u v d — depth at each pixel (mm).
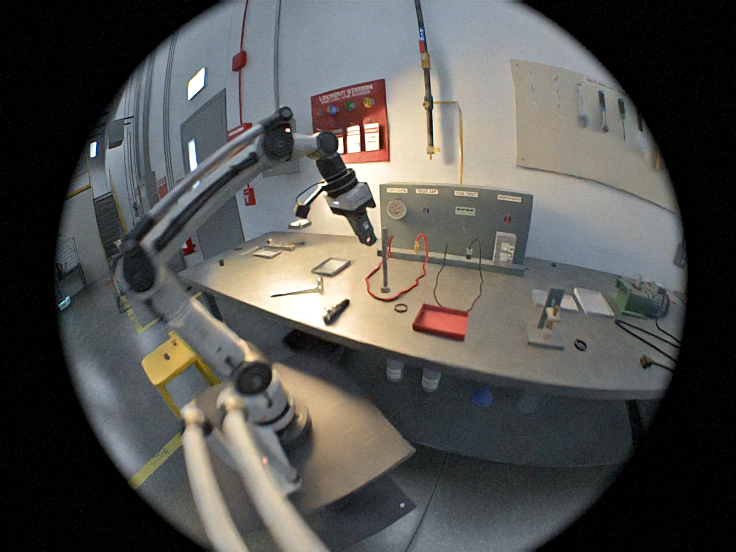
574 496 510
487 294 685
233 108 1281
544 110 628
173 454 837
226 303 2464
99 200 4846
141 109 2015
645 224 560
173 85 1449
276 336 1591
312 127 1129
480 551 453
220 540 53
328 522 674
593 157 603
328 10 716
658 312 380
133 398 1110
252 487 96
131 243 164
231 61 1086
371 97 922
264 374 363
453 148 900
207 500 78
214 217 1893
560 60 461
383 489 834
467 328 552
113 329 1887
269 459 228
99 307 2394
